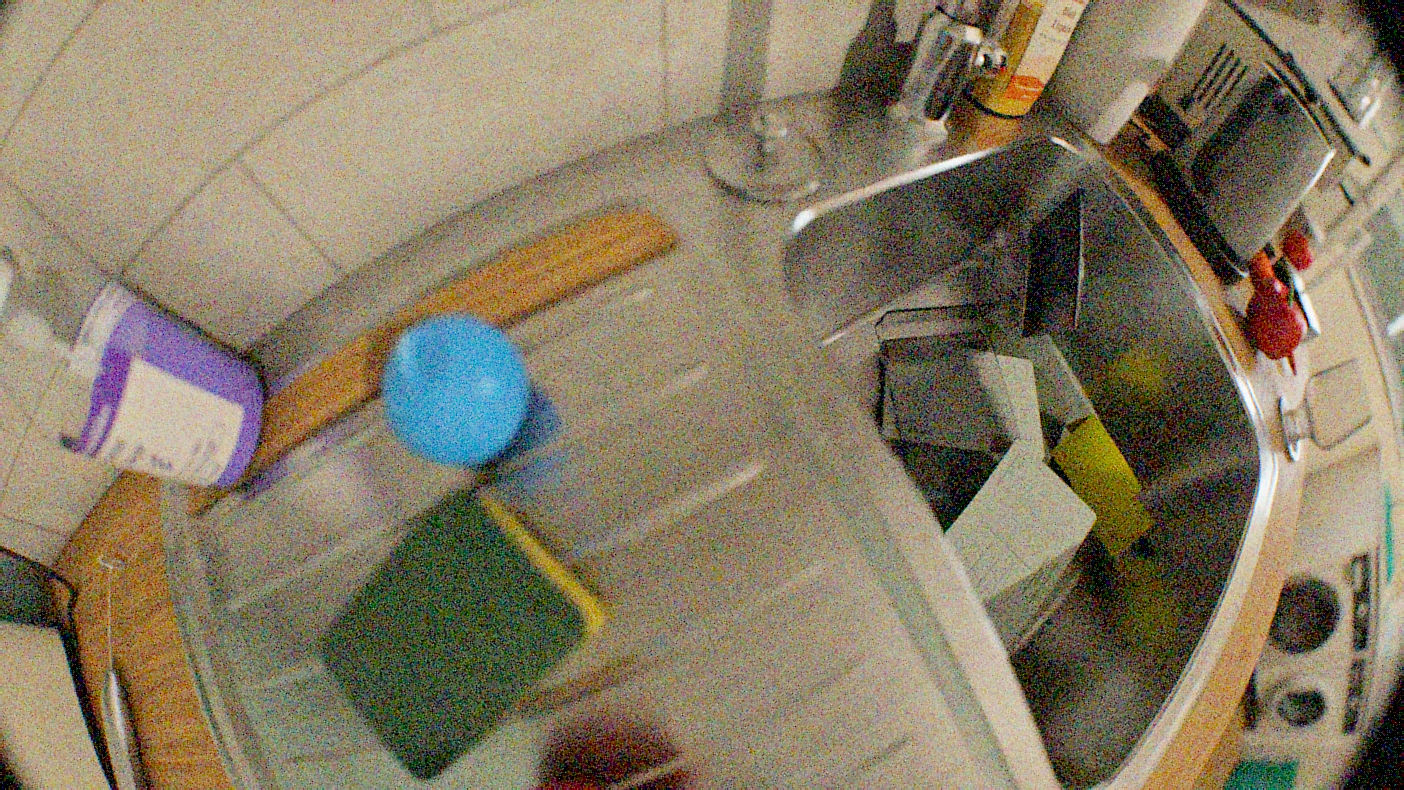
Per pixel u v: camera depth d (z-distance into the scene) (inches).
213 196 4.26
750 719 5.14
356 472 6.43
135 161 2.61
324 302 7.46
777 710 5.14
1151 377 10.45
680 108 8.69
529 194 8.34
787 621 5.70
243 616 5.17
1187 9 3.97
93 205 2.27
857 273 11.66
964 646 5.17
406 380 4.62
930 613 5.42
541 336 7.26
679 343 7.33
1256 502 5.26
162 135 2.78
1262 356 7.32
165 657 4.18
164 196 3.47
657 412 6.89
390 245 7.79
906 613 5.59
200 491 5.90
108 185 2.37
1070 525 9.61
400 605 4.49
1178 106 10.56
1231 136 5.07
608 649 5.56
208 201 4.25
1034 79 8.64
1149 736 3.67
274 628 5.19
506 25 5.32
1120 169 10.18
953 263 15.58
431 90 5.62
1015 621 9.07
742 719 5.14
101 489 5.28
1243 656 3.61
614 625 5.69
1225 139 5.37
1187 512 8.31
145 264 3.86
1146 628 6.44
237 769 3.50
